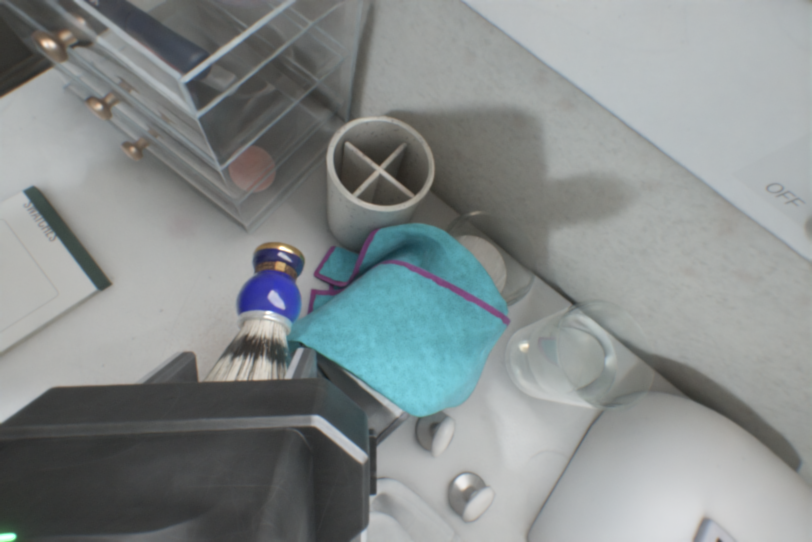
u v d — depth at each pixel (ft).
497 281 1.031
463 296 0.878
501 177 1.096
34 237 1.015
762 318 0.890
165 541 0.258
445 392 0.840
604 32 0.533
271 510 0.290
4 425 0.366
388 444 1.027
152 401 0.406
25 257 0.996
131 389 0.427
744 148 0.528
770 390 1.038
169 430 0.371
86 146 1.140
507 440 1.082
